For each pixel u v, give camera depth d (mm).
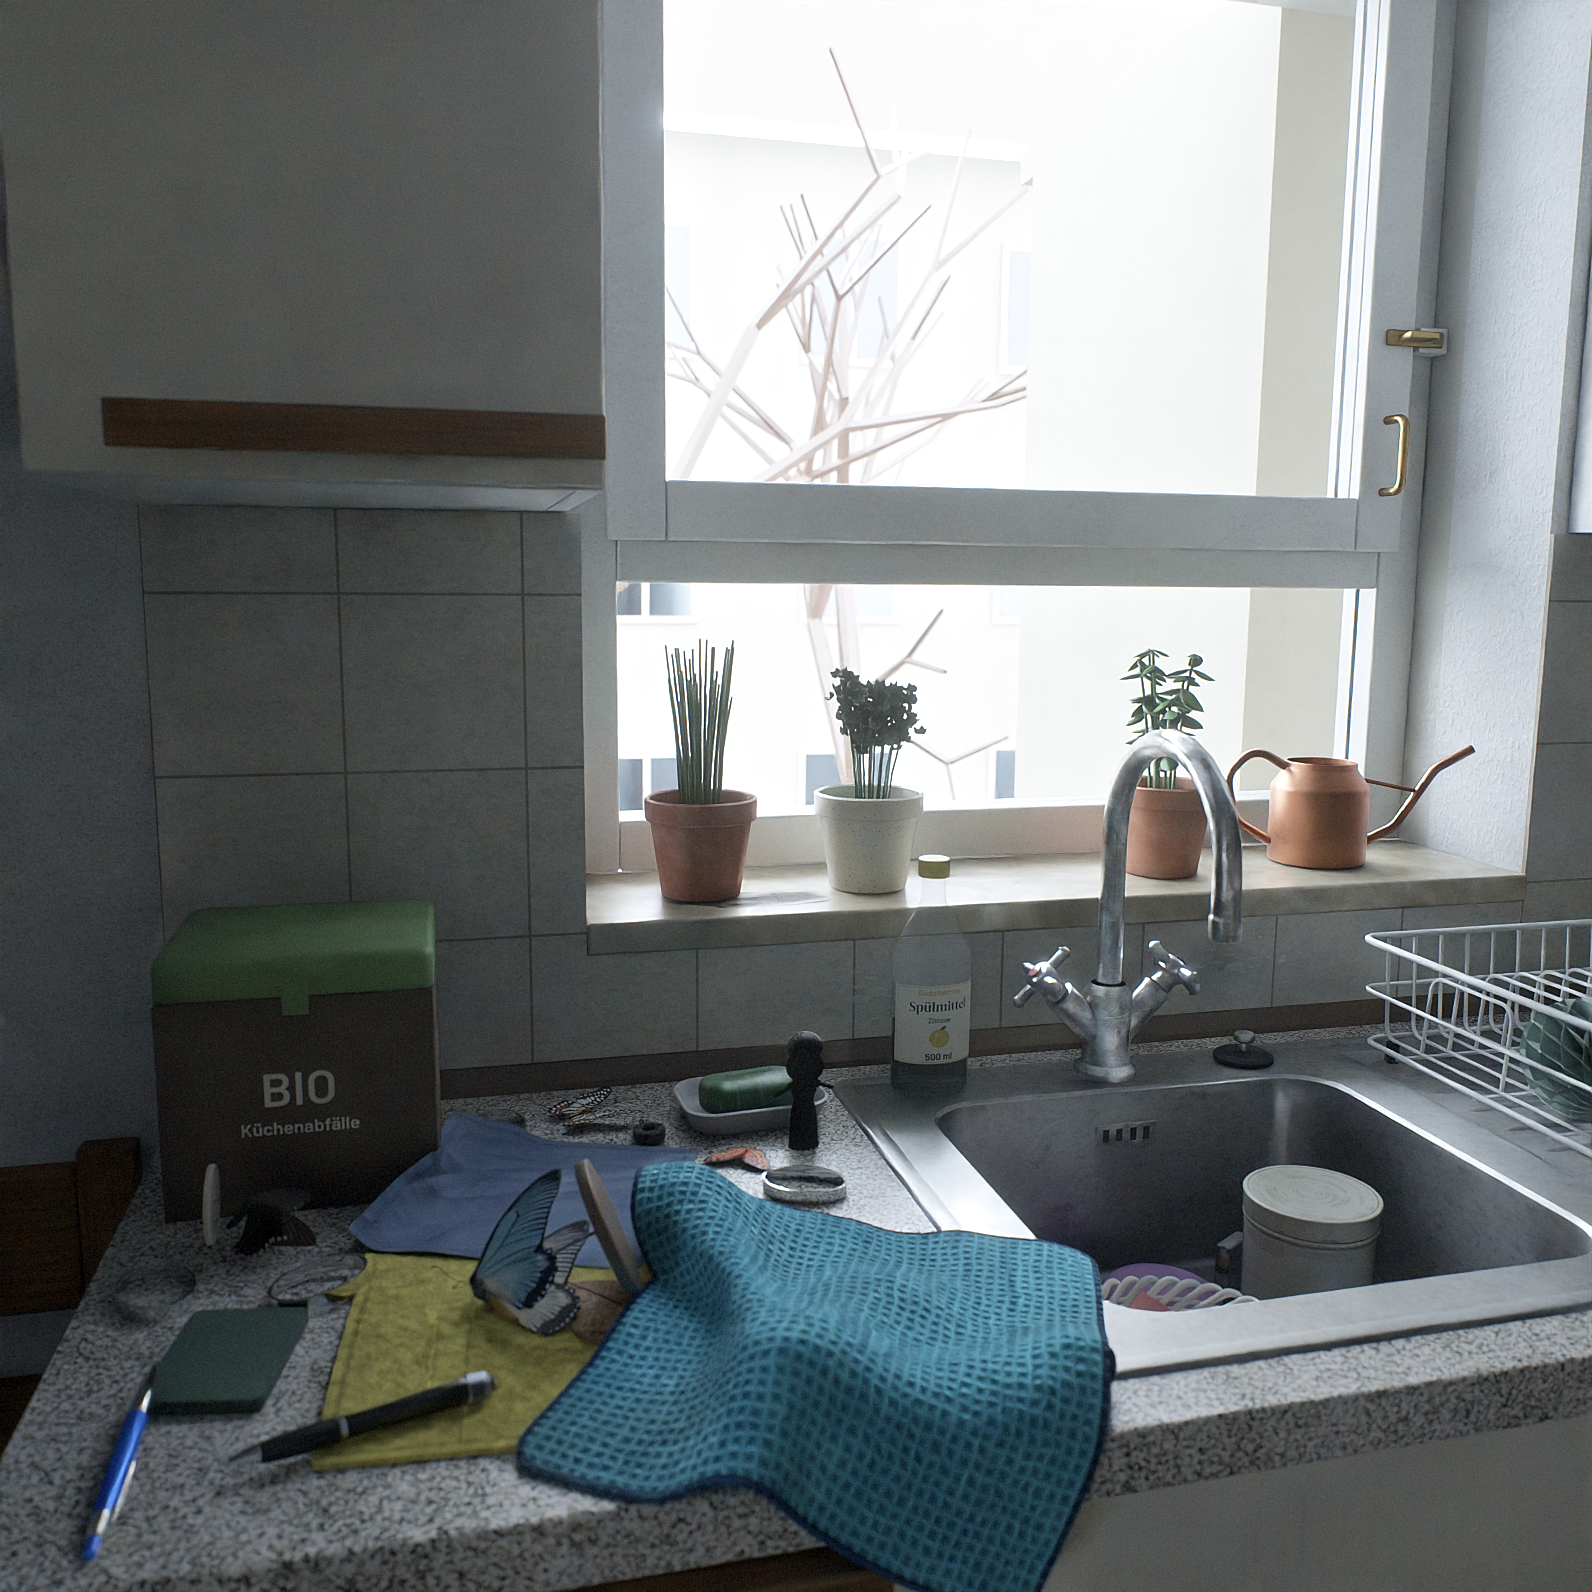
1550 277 1427
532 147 832
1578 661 1463
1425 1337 845
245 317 807
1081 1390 756
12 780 1112
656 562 1413
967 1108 1215
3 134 764
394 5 803
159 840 1140
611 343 1349
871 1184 1054
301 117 799
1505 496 1497
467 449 816
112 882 1142
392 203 818
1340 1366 813
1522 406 1470
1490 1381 807
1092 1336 789
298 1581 646
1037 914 1342
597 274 852
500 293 840
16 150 766
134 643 1120
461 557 1167
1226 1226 1290
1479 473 1534
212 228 796
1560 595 1445
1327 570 1605
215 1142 978
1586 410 1412
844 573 1463
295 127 799
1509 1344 837
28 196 771
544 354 851
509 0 818
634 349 1355
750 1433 691
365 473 836
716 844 1305
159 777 1133
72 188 776
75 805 1126
